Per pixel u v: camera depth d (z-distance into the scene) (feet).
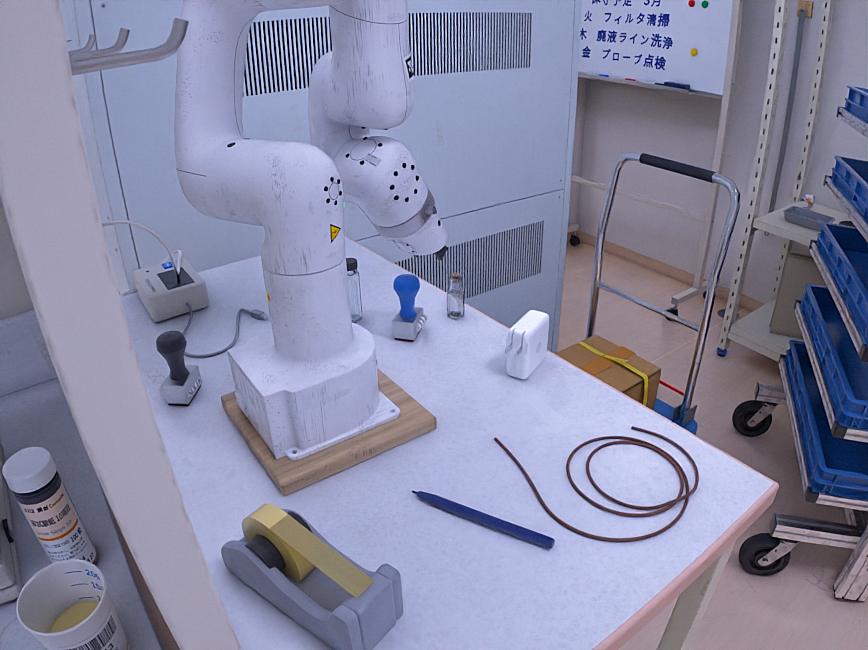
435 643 1.391
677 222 9.136
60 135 0.331
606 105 9.499
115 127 3.268
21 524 1.749
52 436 2.160
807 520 4.182
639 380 5.126
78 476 1.971
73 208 0.354
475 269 5.541
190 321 2.776
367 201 2.131
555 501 1.810
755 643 3.935
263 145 1.709
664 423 2.128
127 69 3.174
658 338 7.870
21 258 0.345
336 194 1.727
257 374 1.895
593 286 5.810
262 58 3.650
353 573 1.458
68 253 0.362
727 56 6.821
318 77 2.000
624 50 8.015
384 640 1.398
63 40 0.311
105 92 3.151
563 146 5.598
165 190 3.607
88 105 3.146
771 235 7.907
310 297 1.808
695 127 8.342
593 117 9.795
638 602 1.474
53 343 0.377
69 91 0.325
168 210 3.669
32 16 0.293
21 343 2.365
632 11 7.679
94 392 0.408
